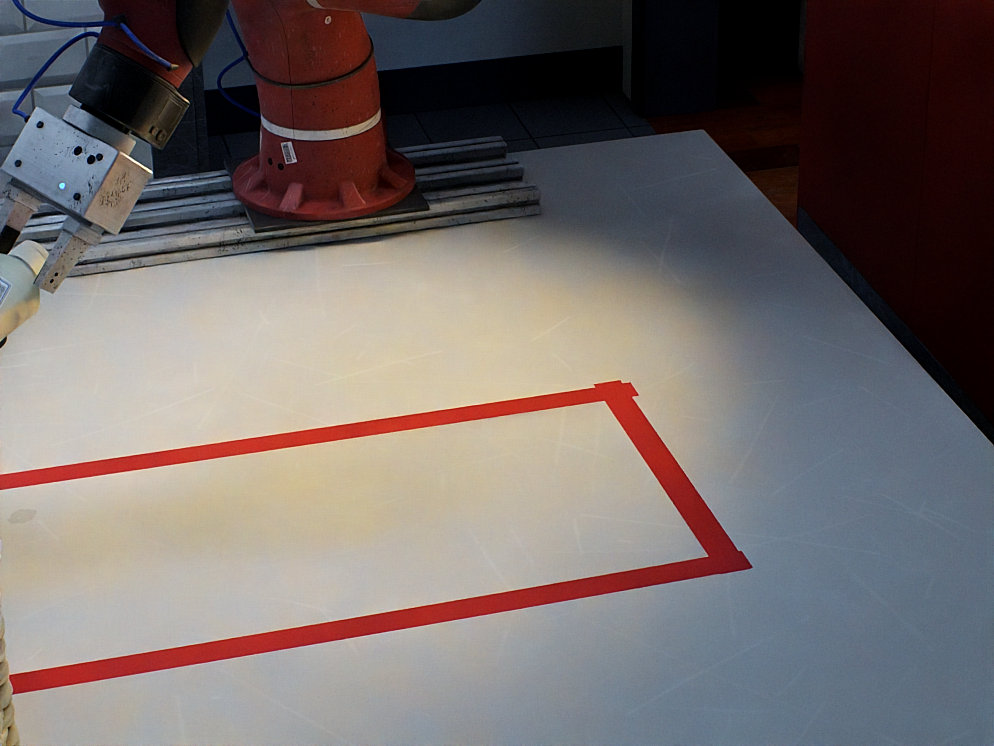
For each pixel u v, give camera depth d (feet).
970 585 6.518
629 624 6.375
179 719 6.013
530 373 7.632
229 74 15.168
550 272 8.283
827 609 6.425
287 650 6.282
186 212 8.546
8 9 9.362
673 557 6.665
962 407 9.449
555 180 8.984
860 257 10.348
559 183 8.958
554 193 8.877
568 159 9.160
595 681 6.146
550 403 7.455
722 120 15.471
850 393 7.494
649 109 15.481
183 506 6.930
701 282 8.203
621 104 15.728
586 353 7.749
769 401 7.454
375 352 7.769
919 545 6.703
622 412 7.399
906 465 7.097
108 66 6.501
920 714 5.998
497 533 6.786
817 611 6.418
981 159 8.962
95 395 7.529
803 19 15.974
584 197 8.843
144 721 6.006
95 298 8.140
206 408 7.448
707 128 15.352
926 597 6.469
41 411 7.440
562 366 7.672
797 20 16.064
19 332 7.921
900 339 10.005
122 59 6.495
